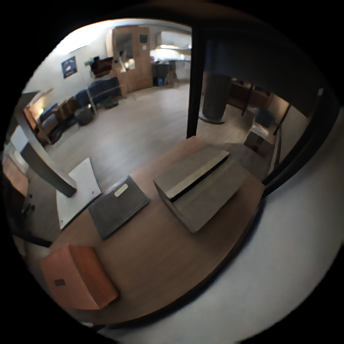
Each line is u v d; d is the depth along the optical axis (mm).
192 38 146
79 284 77
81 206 448
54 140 982
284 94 160
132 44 945
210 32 121
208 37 149
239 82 1043
